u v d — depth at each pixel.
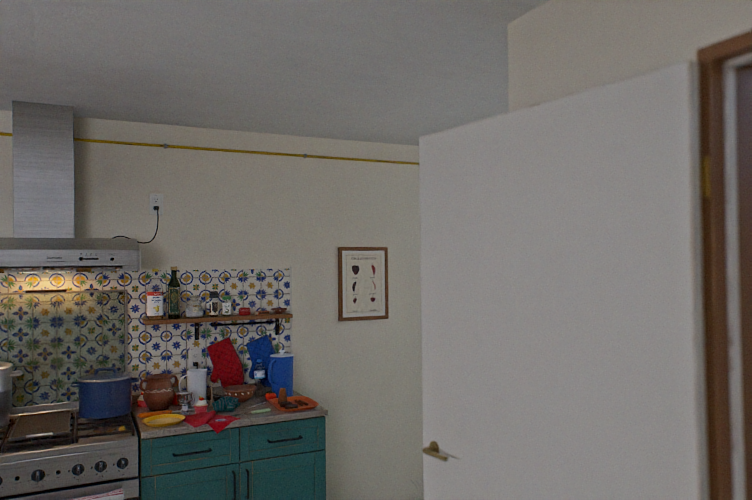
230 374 3.446
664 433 1.411
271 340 3.632
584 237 1.585
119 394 2.974
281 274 3.666
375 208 3.946
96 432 2.770
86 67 2.432
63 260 2.750
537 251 1.712
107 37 2.119
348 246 3.860
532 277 1.727
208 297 3.481
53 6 1.870
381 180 3.968
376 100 2.949
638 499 1.464
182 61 2.367
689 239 1.362
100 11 1.906
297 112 3.162
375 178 3.950
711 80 1.380
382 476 3.927
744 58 1.353
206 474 2.883
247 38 2.134
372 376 3.912
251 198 3.602
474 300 1.918
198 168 3.476
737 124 1.415
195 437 2.865
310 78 2.593
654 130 1.430
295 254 3.710
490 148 1.861
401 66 2.450
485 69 2.503
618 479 1.507
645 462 1.449
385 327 3.959
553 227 1.667
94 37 2.118
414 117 3.298
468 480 1.942
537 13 1.905
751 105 1.437
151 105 3.002
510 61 2.023
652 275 1.433
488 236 1.868
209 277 3.486
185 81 2.620
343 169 3.856
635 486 1.470
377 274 3.923
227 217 3.540
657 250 1.423
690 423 1.362
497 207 1.837
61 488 2.596
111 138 3.287
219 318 3.361
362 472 3.869
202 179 3.485
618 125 1.506
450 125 3.499
